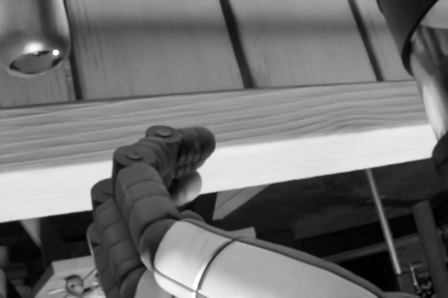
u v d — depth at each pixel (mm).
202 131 227
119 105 367
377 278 11074
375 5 550
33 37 257
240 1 482
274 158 432
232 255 160
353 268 10854
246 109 403
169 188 257
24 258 3269
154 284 173
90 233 233
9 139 331
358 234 9157
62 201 392
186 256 162
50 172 337
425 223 8608
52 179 347
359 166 531
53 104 350
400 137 477
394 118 457
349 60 509
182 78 434
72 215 4302
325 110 431
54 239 2201
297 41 492
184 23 452
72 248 2171
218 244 163
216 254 161
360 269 10893
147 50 431
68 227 4581
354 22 529
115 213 207
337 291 150
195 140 223
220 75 449
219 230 169
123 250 192
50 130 343
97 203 214
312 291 150
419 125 467
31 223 2185
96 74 408
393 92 467
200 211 2487
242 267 157
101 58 413
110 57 417
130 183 189
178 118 380
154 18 443
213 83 444
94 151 350
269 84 464
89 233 233
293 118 417
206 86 440
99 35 419
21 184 341
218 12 469
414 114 469
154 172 195
